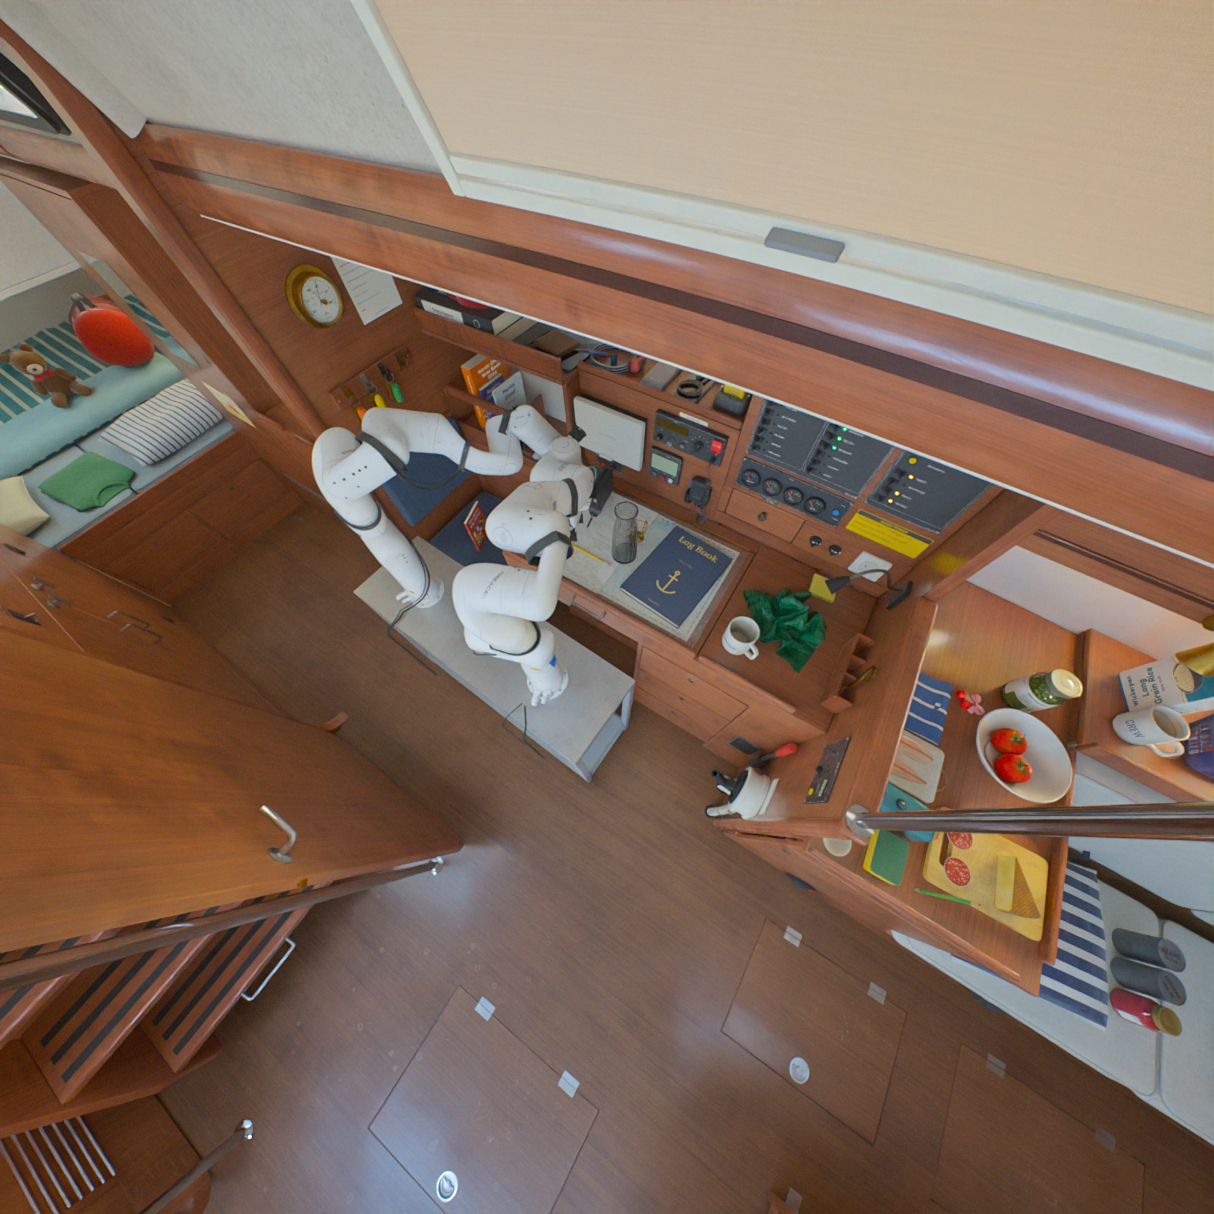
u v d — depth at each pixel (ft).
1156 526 1.011
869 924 4.340
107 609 4.762
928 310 0.964
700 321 1.267
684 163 0.968
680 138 0.922
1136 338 0.799
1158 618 3.140
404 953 4.701
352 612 6.884
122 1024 3.203
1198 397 0.812
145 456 5.875
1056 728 3.172
